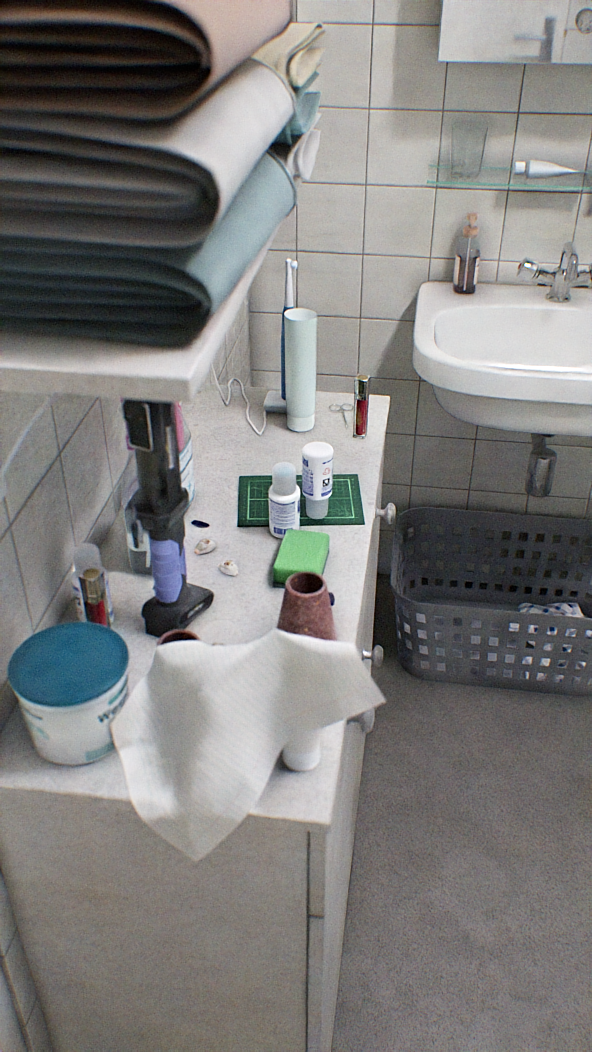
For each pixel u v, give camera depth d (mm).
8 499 980
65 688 923
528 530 2399
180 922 1057
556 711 2205
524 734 2147
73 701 908
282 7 851
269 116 831
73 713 920
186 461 1303
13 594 1012
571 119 1897
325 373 2294
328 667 877
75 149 673
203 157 658
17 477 997
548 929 1760
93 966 1137
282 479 1237
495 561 2456
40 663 952
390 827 1940
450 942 1737
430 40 1852
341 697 882
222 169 672
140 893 1035
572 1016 1631
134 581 1219
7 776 960
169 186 674
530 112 1900
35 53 657
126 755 981
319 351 2262
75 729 935
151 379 719
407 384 2280
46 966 1152
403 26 1844
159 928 1070
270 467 1449
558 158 1942
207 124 701
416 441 2367
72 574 1116
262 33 773
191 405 1613
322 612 1076
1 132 693
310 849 951
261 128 798
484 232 2047
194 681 928
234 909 1028
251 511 1346
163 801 931
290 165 1080
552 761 2084
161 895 1032
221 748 907
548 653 2163
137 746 989
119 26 920
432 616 2137
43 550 1085
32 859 1026
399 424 2346
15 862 1033
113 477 1315
